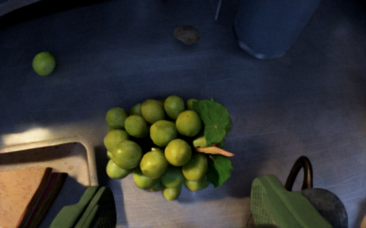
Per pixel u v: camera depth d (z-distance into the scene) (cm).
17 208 18.2
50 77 28.6
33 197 18.8
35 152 23.7
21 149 22.8
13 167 24.4
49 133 26.2
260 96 29.0
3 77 28.3
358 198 25.1
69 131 26.5
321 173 26.2
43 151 23.8
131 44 30.6
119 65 29.5
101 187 11.6
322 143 27.4
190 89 28.9
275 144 27.1
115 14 32.2
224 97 28.7
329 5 35.9
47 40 30.5
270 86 29.6
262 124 27.9
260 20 24.3
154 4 33.1
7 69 28.8
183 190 25.0
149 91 28.5
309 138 27.6
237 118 28.0
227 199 24.9
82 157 25.3
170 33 31.4
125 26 31.6
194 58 30.3
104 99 27.9
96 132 26.6
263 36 26.0
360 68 31.7
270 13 22.7
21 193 18.7
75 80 28.6
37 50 29.9
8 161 24.0
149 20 32.1
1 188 18.6
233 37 31.7
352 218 24.2
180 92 28.7
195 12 32.9
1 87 27.8
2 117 26.4
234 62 30.4
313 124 28.2
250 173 25.9
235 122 27.8
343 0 37.1
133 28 31.5
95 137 26.4
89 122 26.9
